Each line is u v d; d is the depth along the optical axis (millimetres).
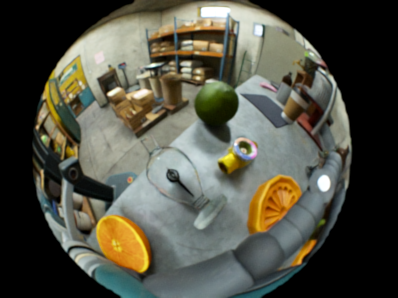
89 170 949
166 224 89
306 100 96
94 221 533
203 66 2120
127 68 1810
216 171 123
